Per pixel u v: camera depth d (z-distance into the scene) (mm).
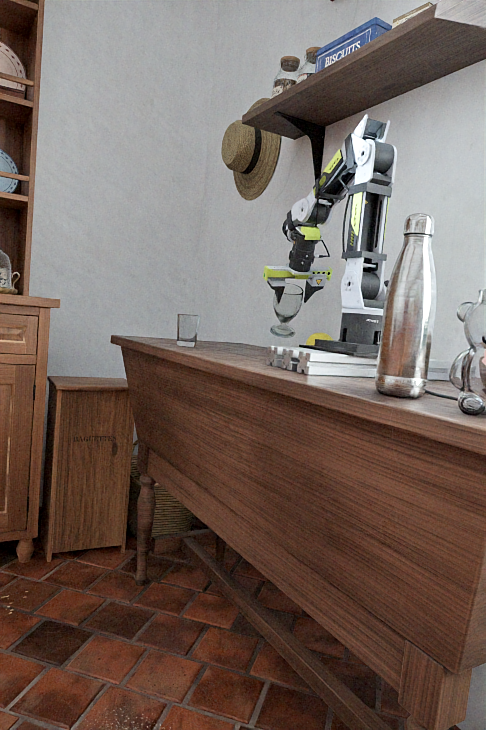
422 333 718
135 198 2330
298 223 1343
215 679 1298
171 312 2480
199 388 1203
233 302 2197
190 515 2081
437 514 640
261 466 1007
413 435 653
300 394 815
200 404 1213
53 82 2109
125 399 1857
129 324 2386
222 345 1670
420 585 685
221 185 2327
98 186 2245
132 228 2339
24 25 1953
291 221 1327
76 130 2174
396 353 724
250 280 2084
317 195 1212
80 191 2211
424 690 695
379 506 730
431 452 632
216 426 1156
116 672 1292
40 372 1722
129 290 2366
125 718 1148
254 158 1992
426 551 666
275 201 1947
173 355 1254
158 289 2434
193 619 1551
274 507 989
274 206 1952
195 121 2424
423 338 719
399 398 725
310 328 1739
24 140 2037
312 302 1735
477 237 1211
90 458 1826
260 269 2022
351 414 715
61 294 2223
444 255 1288
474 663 670
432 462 633
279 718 1189
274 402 927
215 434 1167
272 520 1004
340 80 1374
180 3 2324
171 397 1369
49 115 2116
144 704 1194
